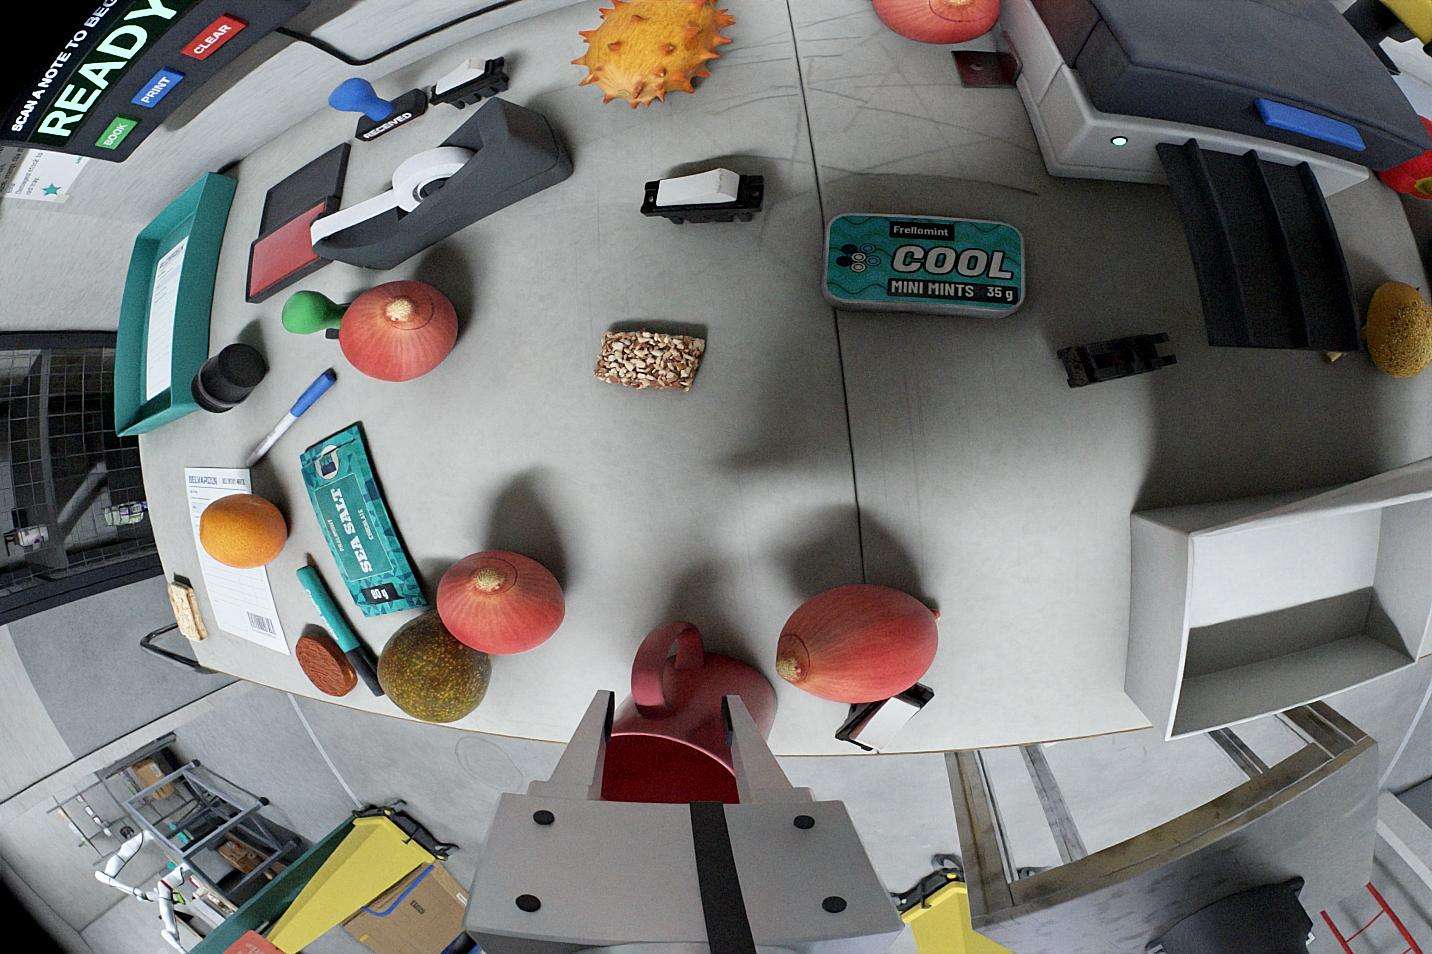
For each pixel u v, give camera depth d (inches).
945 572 11.62
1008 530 11.33
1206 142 6.79
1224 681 10.85
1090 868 13.77
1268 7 3.61
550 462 11.95
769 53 9.53
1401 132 3.96
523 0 8.40
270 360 12.29
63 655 22.67
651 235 10.77
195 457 13.43
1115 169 8.81
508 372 11.64
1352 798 11.13
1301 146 5.89
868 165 10.07
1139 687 10.83
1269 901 11.18
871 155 10.01
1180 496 10.83
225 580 14.20
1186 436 10.57
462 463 12.18
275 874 70.02
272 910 35.39
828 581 11.88
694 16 7.42
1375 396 9.74
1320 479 10.35
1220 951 9.96
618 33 7.20
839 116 9.84
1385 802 45.55
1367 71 3.61
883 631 9.29
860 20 9.08
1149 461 10.76
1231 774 49.63
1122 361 9.07
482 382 11.74
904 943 60.16
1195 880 12.19
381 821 58.01
